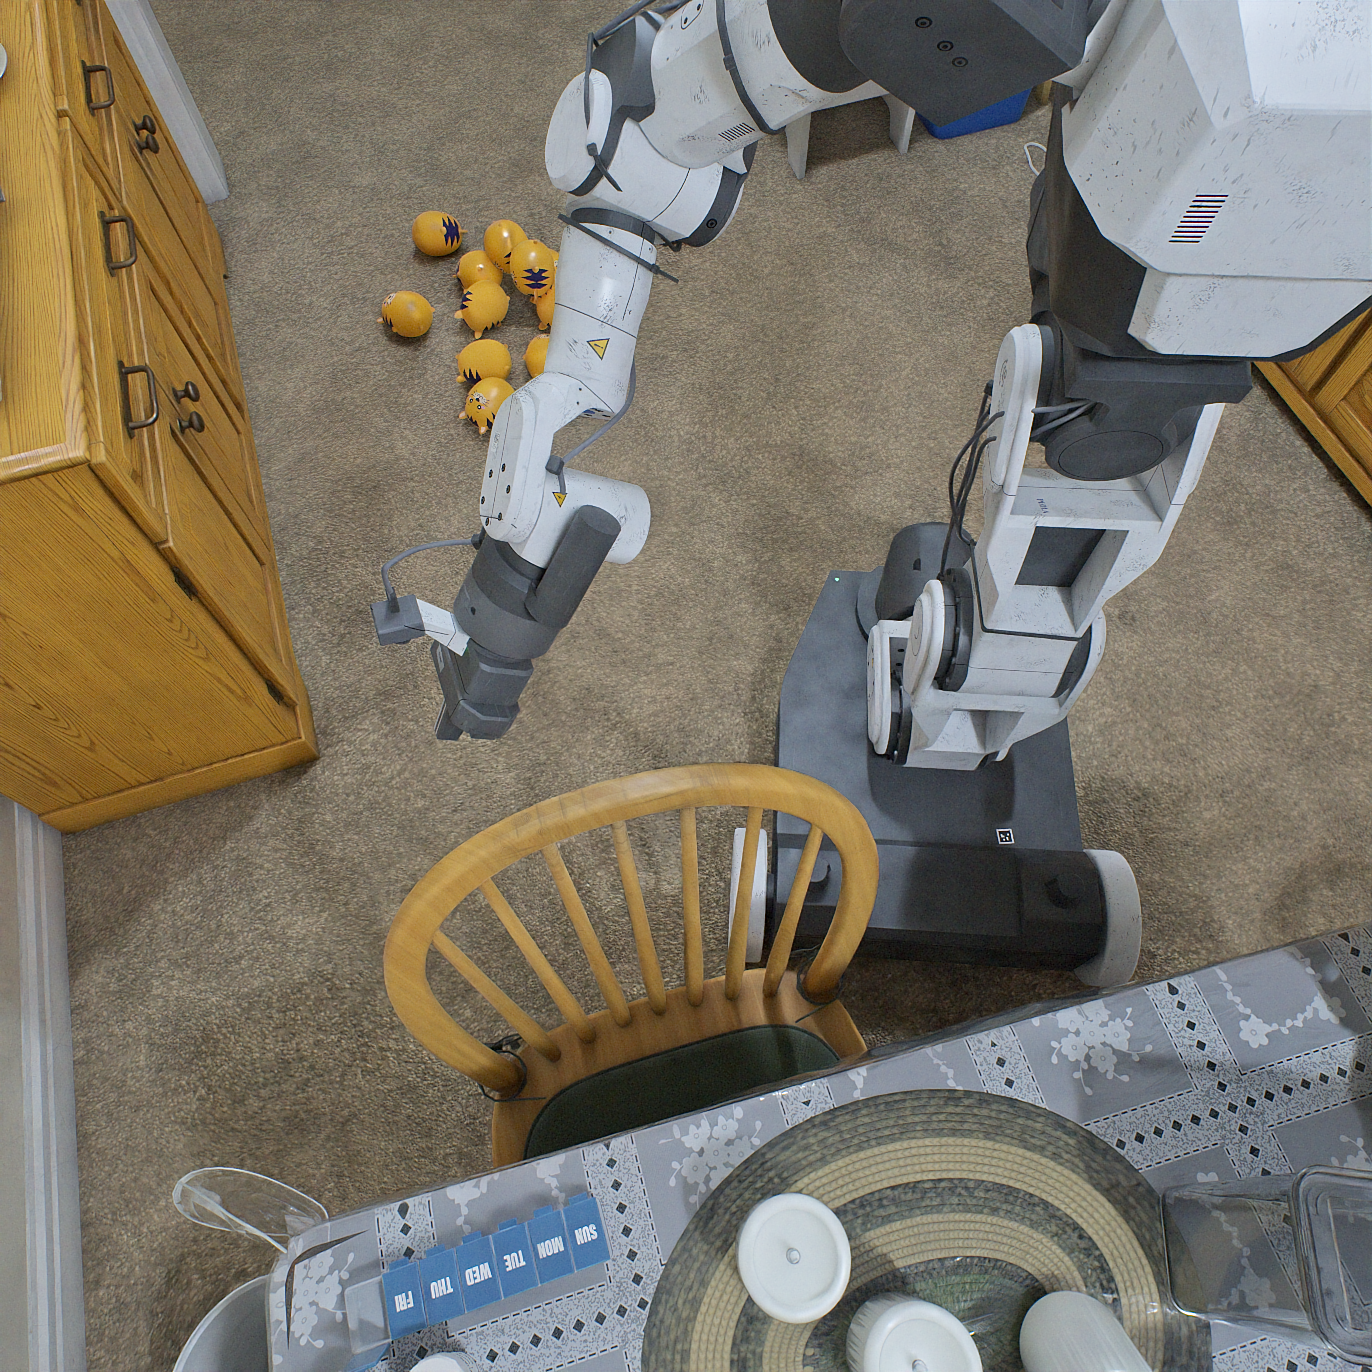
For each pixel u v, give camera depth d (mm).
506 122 2597
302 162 2532
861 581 1745
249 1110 1527
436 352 2234
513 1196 791
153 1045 1572
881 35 522
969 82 549
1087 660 1121
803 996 1142
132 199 1643
